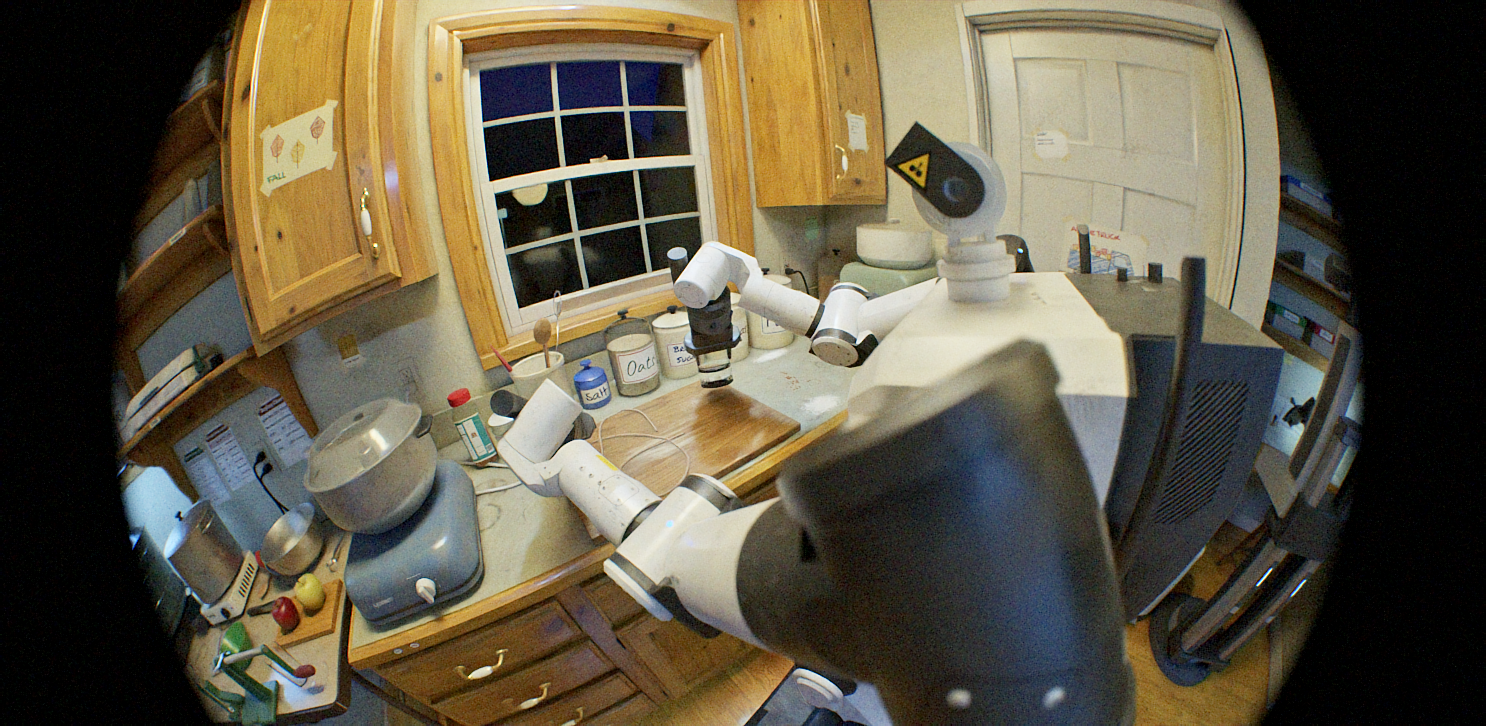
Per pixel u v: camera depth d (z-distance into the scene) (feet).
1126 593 0.450
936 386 0.224
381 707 1.262
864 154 3.387
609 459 2.355
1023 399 0.199
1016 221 2.960
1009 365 0.207
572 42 2.334
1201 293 0.203
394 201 1.324
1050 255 2.795
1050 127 2.209
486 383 2.873
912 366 0.610
